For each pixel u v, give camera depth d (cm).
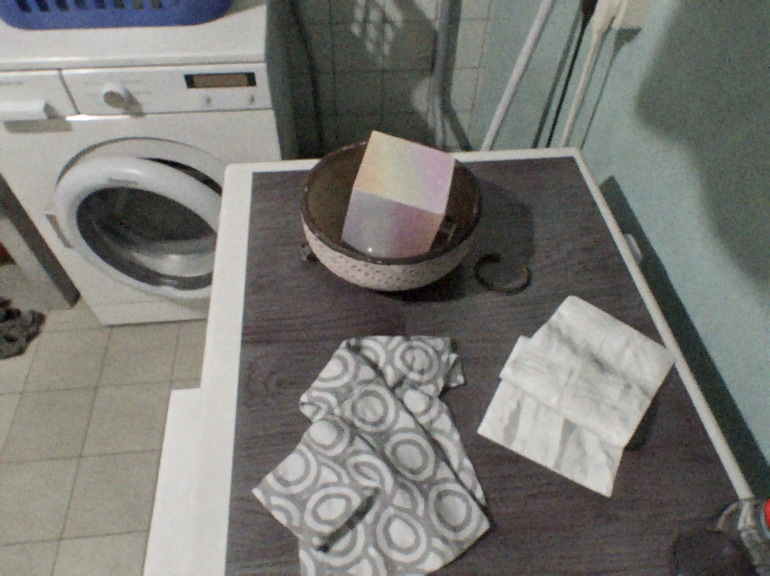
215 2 108.9
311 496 53.9
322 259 65.6
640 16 85.9
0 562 127.3
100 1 115.1
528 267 72.9
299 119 184.1
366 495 52.7
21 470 140.4
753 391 68.9
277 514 52.7
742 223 68.9
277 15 139.7
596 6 88.3
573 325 66.9
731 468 56.8
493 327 66.9
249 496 54.0
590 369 61.3
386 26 162.6
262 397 60.6
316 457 55.5
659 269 87.4
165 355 161.9
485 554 51.2
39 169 120.5
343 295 69.5
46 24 106.8
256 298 68.9
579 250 75.0
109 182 114.1
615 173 99.1
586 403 58.0
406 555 50.9
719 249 73.3
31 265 154.9
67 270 145.8
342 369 58.3
